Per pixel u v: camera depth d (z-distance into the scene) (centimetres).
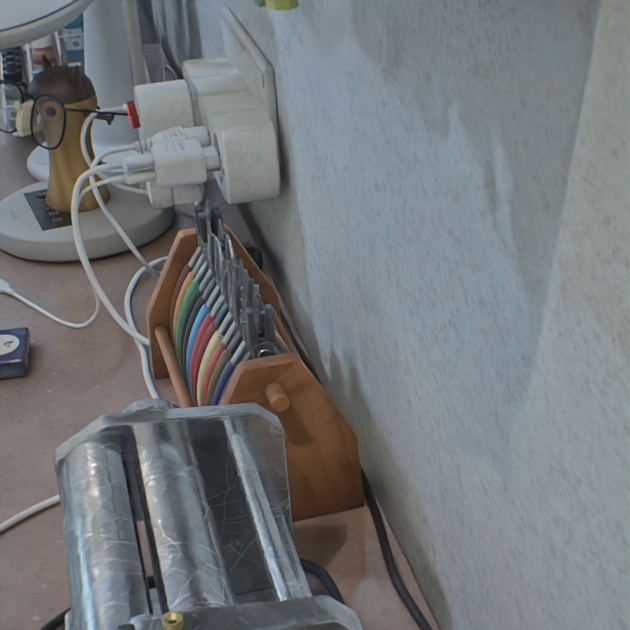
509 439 57.5
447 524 70.9
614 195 42.2
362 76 73.5
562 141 45.9
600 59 41.6
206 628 52.3
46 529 81.8
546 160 47.7
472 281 59.1
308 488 79.8
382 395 81.9
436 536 73.8
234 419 67.7
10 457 89.5
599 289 44.7
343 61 77.6
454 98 57.4
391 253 73.5
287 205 105.9
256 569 72.1
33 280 115.1
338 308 91.6
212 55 137.8
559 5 44.2
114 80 136.1
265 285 96.6
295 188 100.9
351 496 80.9
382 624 71.7
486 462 61.6
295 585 56.1
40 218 120.7
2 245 120.0
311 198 95.0
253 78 107.4
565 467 51.0
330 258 91.5
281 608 53.5
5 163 142.8
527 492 56.2
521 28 48.0
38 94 117.1
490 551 63.4
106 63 135.5
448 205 60.9
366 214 78.1
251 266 95.7
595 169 43.4
